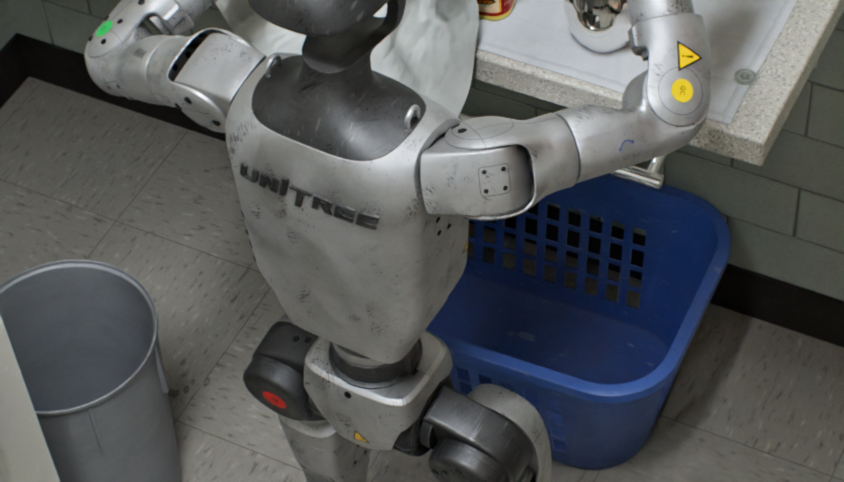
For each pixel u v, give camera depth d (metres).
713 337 2.946
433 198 1.682
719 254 2.699
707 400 2.869
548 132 1.681
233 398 2.925
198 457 2.857
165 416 2.665
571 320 2.979
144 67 1.834
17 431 2.277
